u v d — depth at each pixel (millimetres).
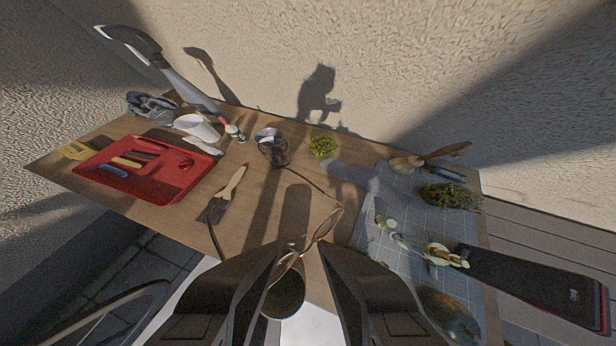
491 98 221
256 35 252
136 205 300
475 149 331
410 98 266
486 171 394
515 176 373
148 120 435
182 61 389
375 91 277
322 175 351
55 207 519
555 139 247
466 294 237
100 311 323
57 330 268
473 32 163
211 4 229
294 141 408
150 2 261
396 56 211
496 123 256
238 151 383
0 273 485
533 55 165
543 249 417
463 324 186
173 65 420
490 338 213
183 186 323
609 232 479
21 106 377
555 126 228
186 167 341
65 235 582
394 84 251
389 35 191
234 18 237
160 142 358
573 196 370
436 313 200
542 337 715
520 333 720
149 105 425
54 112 423
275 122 447
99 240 701
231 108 476
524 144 276
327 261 86
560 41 149
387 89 265
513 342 703
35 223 497
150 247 868
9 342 596
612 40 138
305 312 304
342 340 285
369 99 299
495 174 393
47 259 571
